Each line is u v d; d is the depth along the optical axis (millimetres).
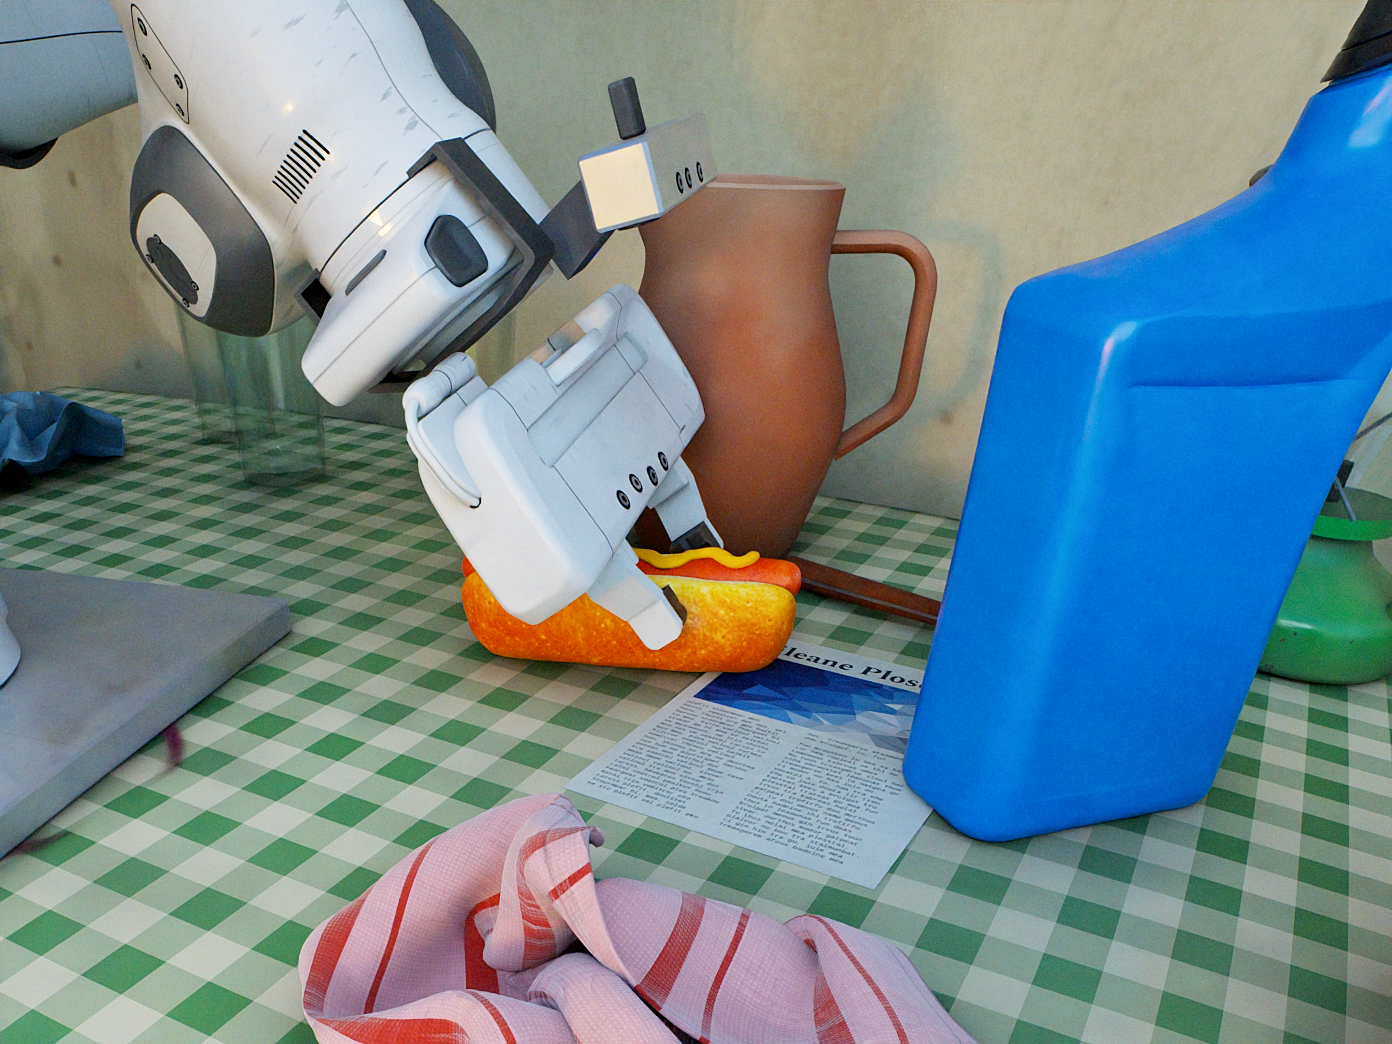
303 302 421
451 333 414
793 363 531
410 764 439
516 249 393
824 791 423
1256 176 444
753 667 492
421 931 316
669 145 360
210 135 385
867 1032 267
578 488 409
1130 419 303
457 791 423
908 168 620
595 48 666
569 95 689
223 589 585
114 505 703
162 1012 324
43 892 371
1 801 385
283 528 662
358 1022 268
